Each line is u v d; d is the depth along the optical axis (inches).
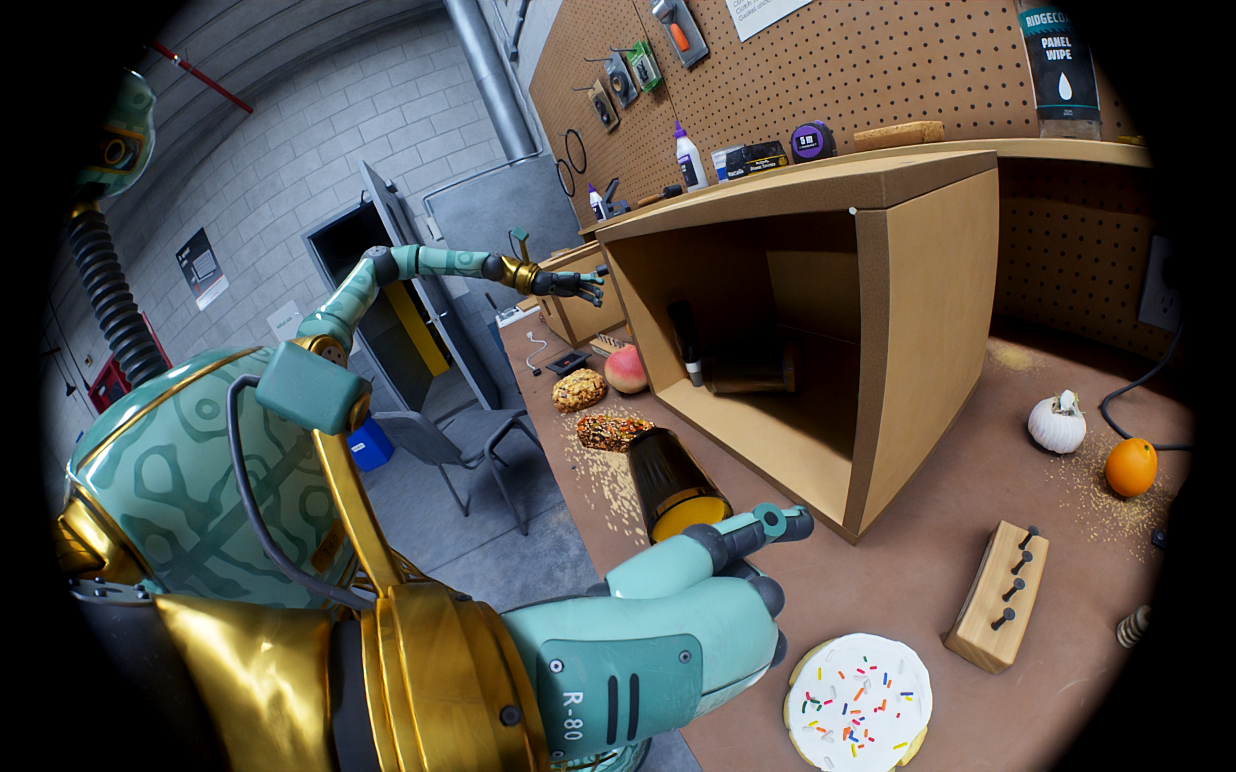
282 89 58.71
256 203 69.48
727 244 17.70
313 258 84.57
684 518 10.21
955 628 4.75
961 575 5.97
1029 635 3.63
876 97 13.61
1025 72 5.52
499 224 68.24
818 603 7.49
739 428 14.15
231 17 24.66
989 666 3.65
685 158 26.14
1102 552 3.37
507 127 66.08
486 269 22.23
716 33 19.57
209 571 5.32
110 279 3.92
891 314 4.85
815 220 14.65
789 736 4.83
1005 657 3.32
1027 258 10.50
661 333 17.90
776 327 20.97
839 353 15.97
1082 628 2.64
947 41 7.90
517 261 22.41
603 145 45.57
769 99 20.22
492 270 22.22
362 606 2.14
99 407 56.79
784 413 13.85
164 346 68.87
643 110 33.47
